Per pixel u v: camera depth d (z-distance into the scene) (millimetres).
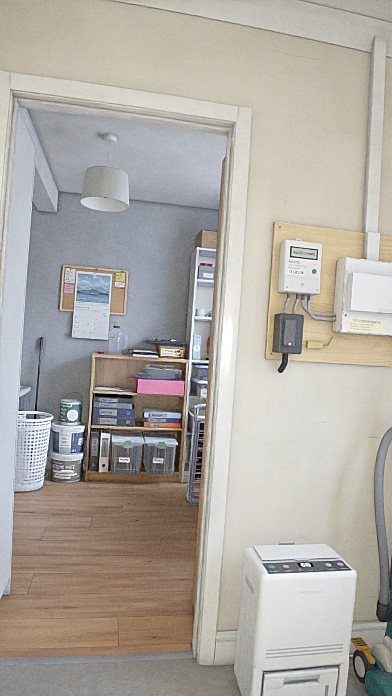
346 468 1686
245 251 1595
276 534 1643
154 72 1523
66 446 3560
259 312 1610
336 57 1641
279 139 1608
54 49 1462
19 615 1803
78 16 1472
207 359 3998
